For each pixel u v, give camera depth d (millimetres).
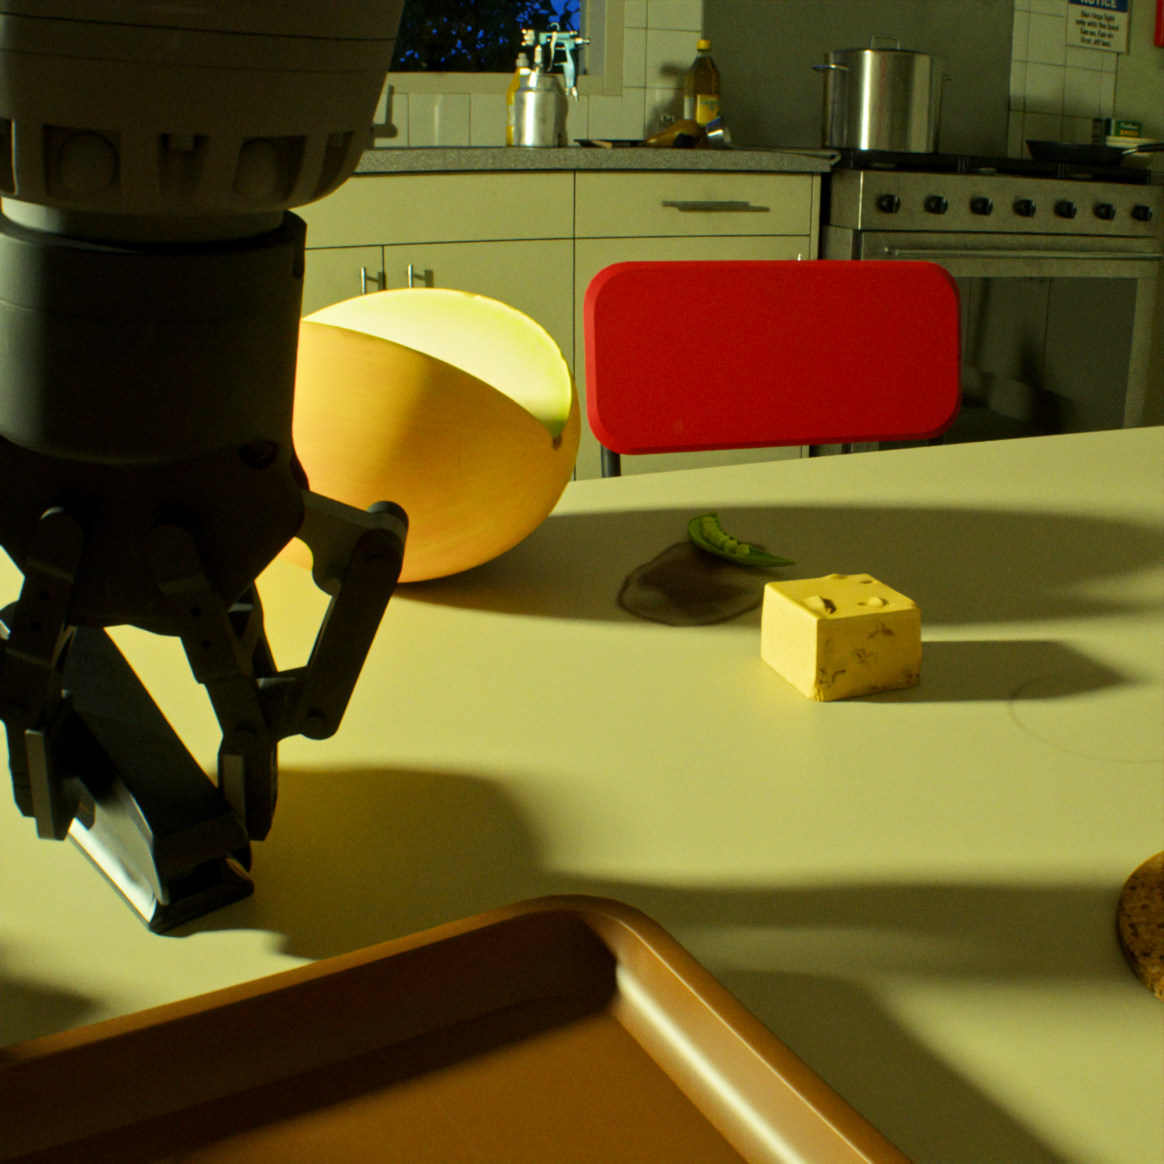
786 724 429
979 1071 265
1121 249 2979
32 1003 263
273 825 349
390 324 566
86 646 336
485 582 551
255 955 291
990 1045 274
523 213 2449
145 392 234
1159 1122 248
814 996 290
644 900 326
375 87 243
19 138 198
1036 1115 251
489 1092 248
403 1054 257
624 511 660
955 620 527
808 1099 230
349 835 348
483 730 415
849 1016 283
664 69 3066
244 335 246
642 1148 235
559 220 2488
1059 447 835
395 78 2772
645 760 401
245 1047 246
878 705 446
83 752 308
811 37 3225
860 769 400
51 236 223
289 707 303
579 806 371
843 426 1354
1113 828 367
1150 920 311
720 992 261
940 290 1369
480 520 489
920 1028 279
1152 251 3029
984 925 319
